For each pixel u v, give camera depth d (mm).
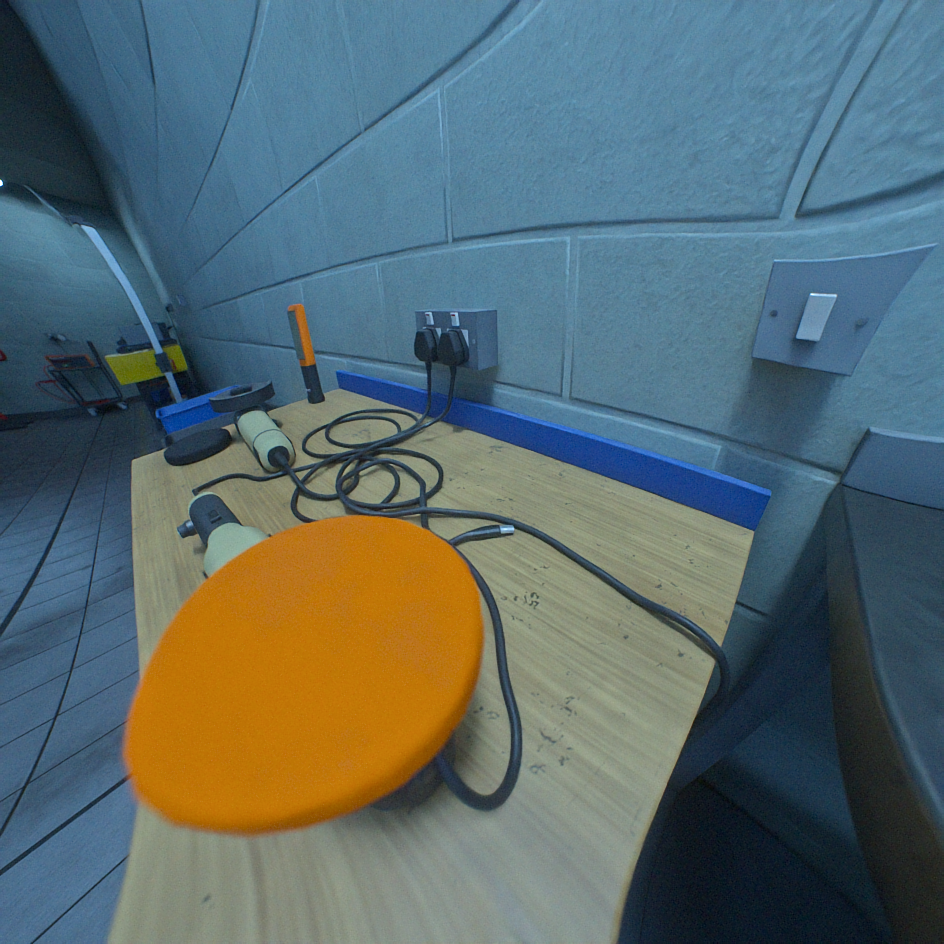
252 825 70
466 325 498
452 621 120
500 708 217
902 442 245
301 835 151
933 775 112
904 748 118
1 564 1481
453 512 396
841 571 216
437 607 123
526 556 344
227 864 144
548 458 519
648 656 243
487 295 505
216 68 735
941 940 99
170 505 438
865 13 205
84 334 3910
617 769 178
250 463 544
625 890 134
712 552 334
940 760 115
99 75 1388
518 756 183
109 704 905
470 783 176
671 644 250
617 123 293
